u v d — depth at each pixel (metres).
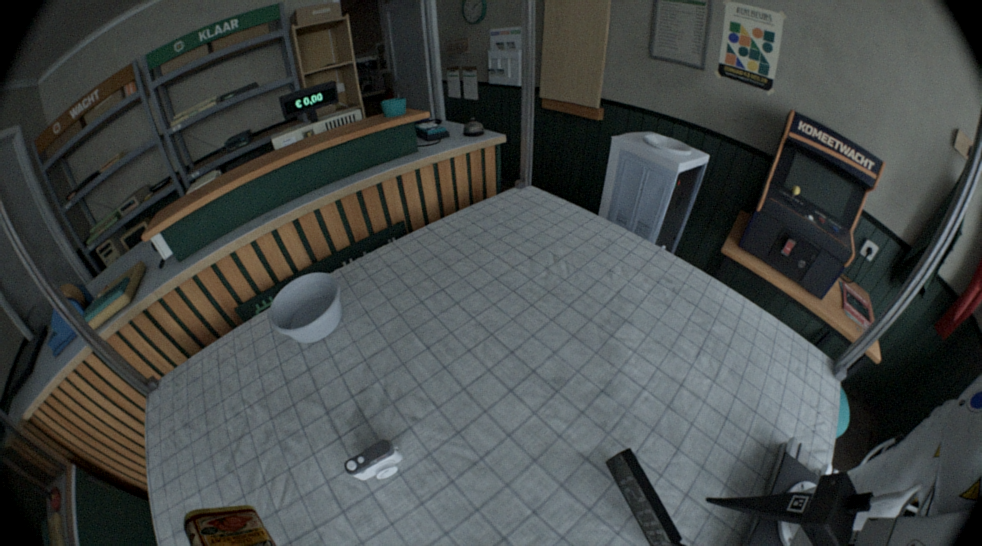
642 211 1.020
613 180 1.073
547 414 0.446
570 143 1.981
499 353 0.538
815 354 0.451
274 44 1.453
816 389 0.388
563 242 0.786
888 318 0.264
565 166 2.130
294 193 0.739
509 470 0.381
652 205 0.969
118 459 0.420
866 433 0.697
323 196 0.741
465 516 0.331
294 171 0.705
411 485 0.362
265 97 1.673
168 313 0.540
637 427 0.415
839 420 0.519
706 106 1.141
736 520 0.264
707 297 0.617
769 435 0.352
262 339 0.556
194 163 1.506
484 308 0.620
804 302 0.762
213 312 0.657
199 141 1.455
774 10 0.569
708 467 0.342
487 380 0.497
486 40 1.970
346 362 0.522
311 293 0.631
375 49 3.265
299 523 0.294
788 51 0.644
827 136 0.571
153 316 0.501
